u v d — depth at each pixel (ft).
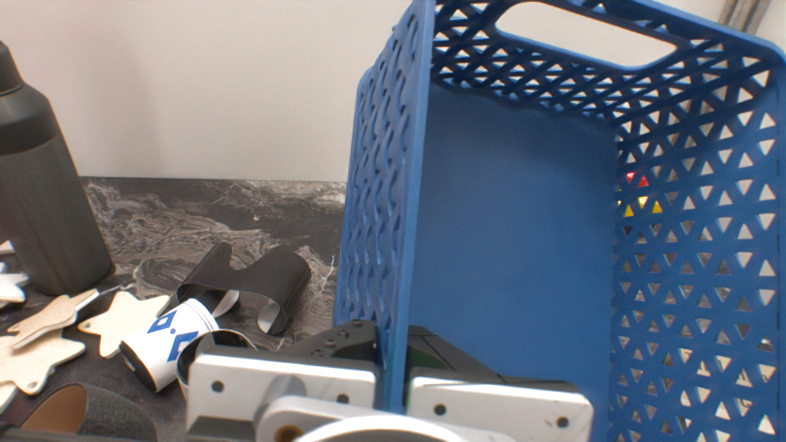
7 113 1.279
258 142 2.116
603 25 1.882
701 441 1.254
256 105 2.014
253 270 1.527
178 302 1.631
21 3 1.745
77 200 1.521
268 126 2.073
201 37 1.842
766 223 1.764
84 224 1.564
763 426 1.297
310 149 2.148
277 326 1.558
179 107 2.005
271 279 1.505
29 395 1.339
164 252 1.819
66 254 1.544
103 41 1.835
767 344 1.625
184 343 1.338
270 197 2.132
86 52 1.857
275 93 1.987
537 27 1.875
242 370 0.372
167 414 1.317
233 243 1.880
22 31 1.802
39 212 1.433
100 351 1.439
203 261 1.596
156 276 1.720
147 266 1.756
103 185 2.135
